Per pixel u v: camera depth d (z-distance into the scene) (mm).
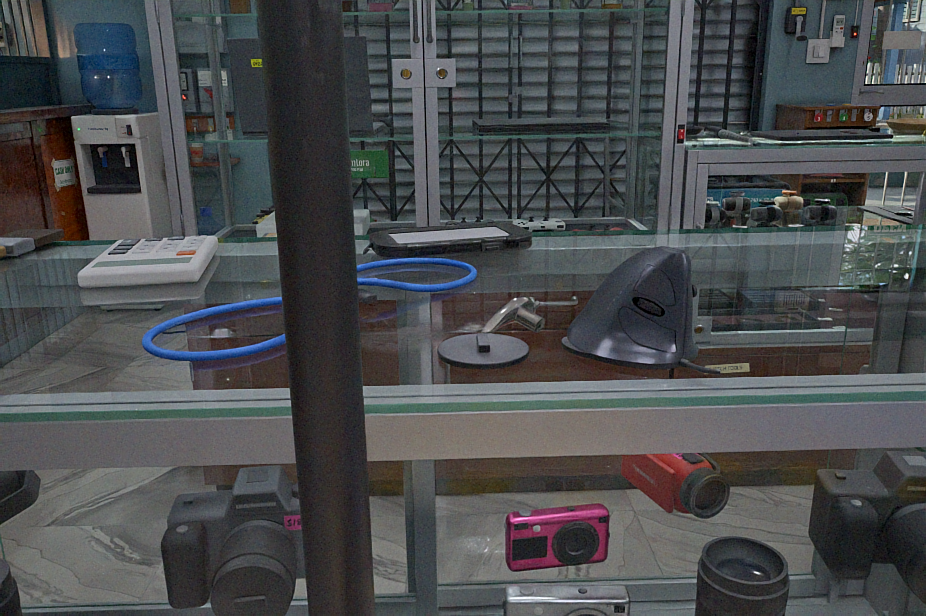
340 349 186
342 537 199
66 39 3940
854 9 4004
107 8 3904
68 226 3779
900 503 694
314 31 164
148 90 4022
